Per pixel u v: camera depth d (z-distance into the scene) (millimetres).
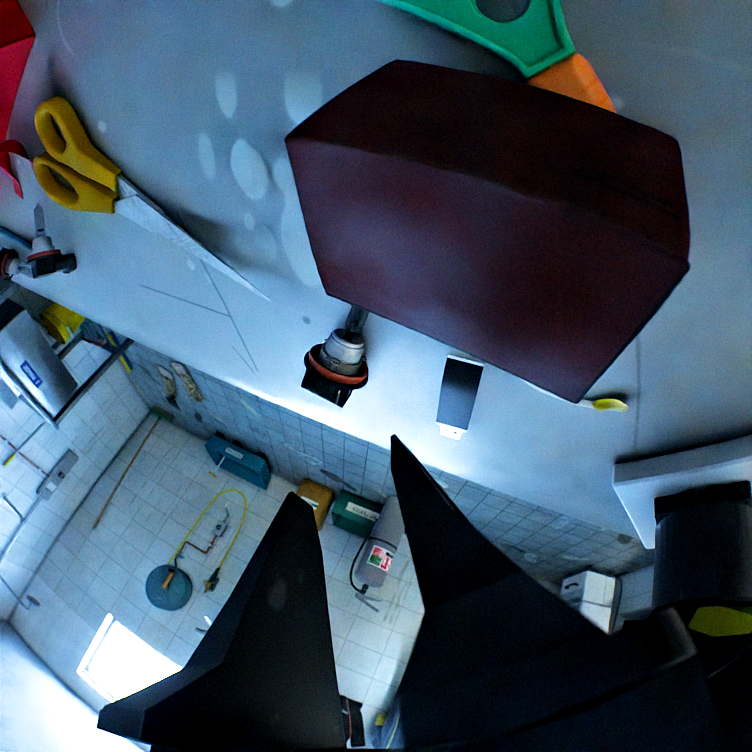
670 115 68
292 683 75
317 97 104
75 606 2245
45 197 199
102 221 195
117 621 2338
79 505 2793
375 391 213
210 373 282
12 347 1472
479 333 83
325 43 90
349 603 2608
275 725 64
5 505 1977
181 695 53
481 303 74
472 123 60
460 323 83
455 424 191
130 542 2681
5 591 1973
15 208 226
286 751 62
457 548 58
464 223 60
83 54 107
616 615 2034
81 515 2740
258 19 87
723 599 101
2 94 118
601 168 52
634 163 53
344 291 98
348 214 72
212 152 134
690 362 118
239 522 2928
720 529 120
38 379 1697
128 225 189
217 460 3181
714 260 89
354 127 61
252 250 169
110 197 164
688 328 109
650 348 123
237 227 162
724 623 96
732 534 115
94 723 1582
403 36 82
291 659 79
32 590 2217
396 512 2446
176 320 244
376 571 2193
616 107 74
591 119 60
